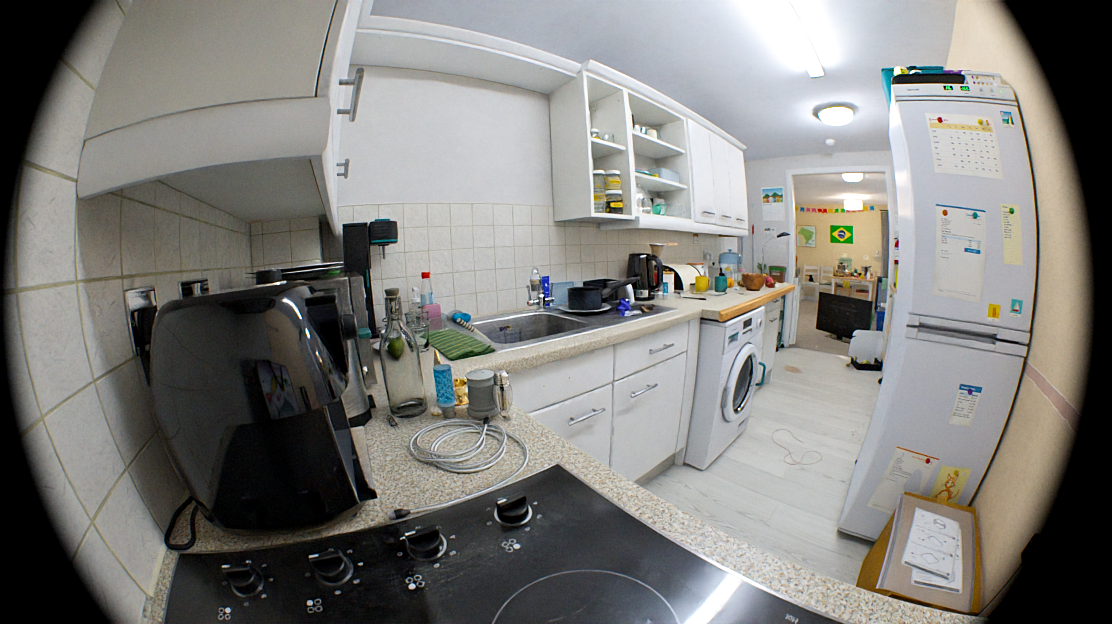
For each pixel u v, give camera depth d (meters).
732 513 1.137
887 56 0.744
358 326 0.605
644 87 1.495
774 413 1.936
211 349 0.179
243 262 0.669
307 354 0.242
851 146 2.140
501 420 0.527
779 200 3.157
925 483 0.495
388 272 1.208
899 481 0.595
